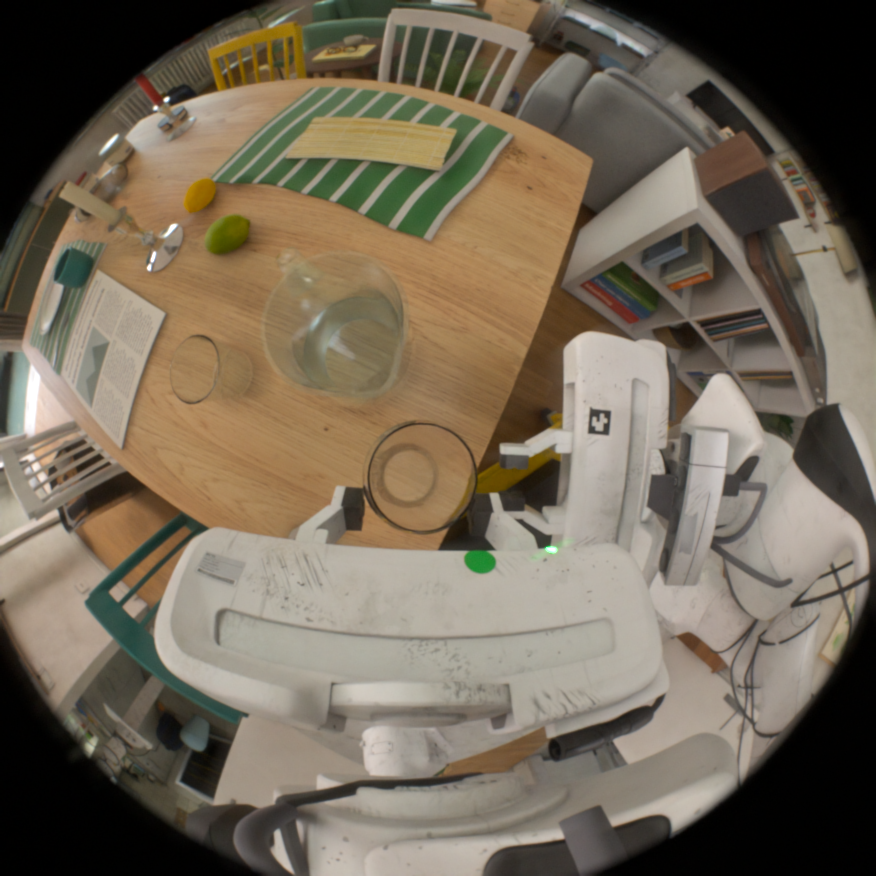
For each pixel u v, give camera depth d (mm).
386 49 307
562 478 214
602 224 870
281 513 379
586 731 62
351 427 375
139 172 247
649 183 563
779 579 87
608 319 1154
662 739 706
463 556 118
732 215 325
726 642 227
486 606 98
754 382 862
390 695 60
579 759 1539
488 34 203
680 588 375
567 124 558
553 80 430
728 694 522
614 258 762
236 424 359
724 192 281
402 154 321
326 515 140
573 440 188
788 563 82
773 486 135
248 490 371
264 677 61
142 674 1155
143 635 309
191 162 277
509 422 1166
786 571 82
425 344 371
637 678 67
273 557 106
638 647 78
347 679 72
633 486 182
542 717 62
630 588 102
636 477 181
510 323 377
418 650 85
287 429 367
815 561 57
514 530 141
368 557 113
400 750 365
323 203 332
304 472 375
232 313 340
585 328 1151
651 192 554
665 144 395
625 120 402
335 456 377
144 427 341
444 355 375
